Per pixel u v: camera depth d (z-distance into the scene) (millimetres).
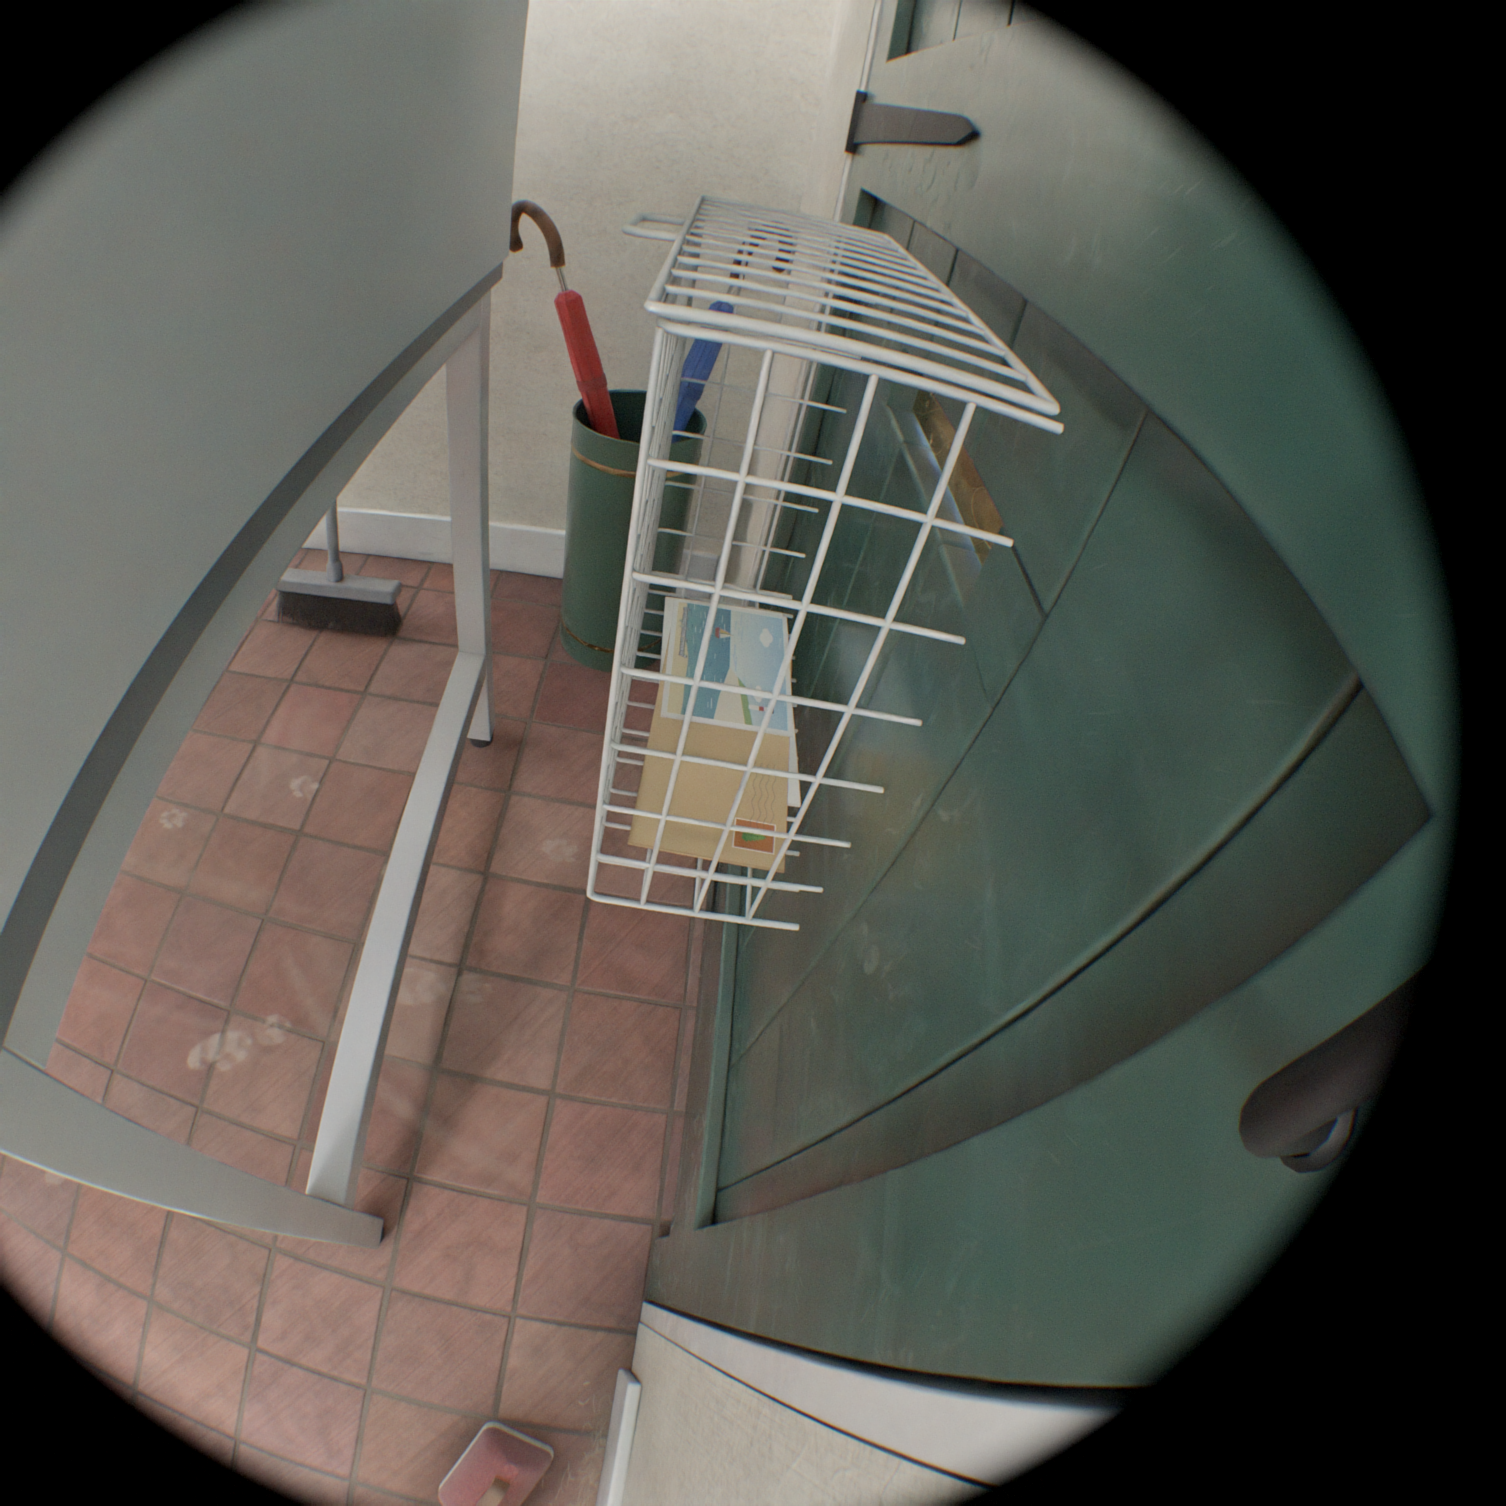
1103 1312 100
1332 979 77
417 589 1521
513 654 1419
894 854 375
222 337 247
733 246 297
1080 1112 143
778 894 631
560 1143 851
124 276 171
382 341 427
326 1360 600
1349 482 81
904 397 486
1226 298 110
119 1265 606
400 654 1389
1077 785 210
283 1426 516
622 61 777
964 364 339
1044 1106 160
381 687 1328
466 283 573
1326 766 101
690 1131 711
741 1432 265
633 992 1004
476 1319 677
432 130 381
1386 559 73
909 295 277
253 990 925
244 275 246
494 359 1225
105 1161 229
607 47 758
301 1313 637
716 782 539
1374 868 83
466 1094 880
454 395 782
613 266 1069
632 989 1007
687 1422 364
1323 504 89
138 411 208
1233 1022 101
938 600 362
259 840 1087
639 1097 904
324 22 201
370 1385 589
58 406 163
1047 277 206
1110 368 172
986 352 308
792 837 396
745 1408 276
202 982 916
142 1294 590
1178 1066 113
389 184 353
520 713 1322
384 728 1266
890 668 429
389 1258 714
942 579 359
